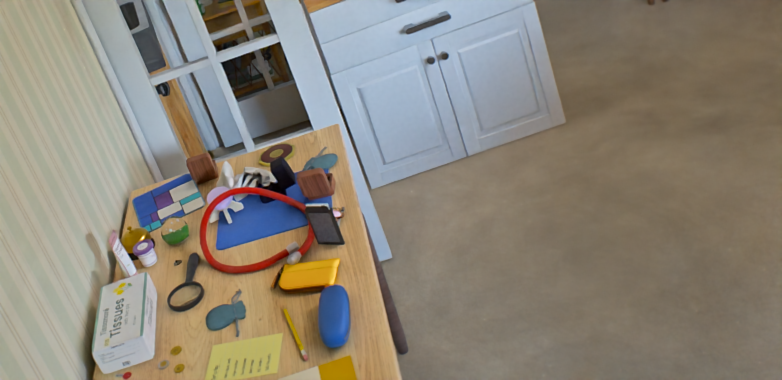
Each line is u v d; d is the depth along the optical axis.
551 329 2.521
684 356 2.278
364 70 3.296
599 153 3.152
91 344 1.956
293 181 2.168
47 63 2.282
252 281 1.940
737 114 3.059
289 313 1.799
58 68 2.350
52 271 1.886
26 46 2.178
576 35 3.965
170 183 2.477
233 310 1.865
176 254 2.150
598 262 2.684
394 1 3.202
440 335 2.659
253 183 2.249
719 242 2.575
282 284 1.863
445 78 3.314
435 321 2.719
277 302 1.844
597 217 2.861
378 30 3.241
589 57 3.757
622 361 2.335
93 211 2.245
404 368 2.597
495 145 3.419
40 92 2.166
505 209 3.070
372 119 3.369
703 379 2.199
